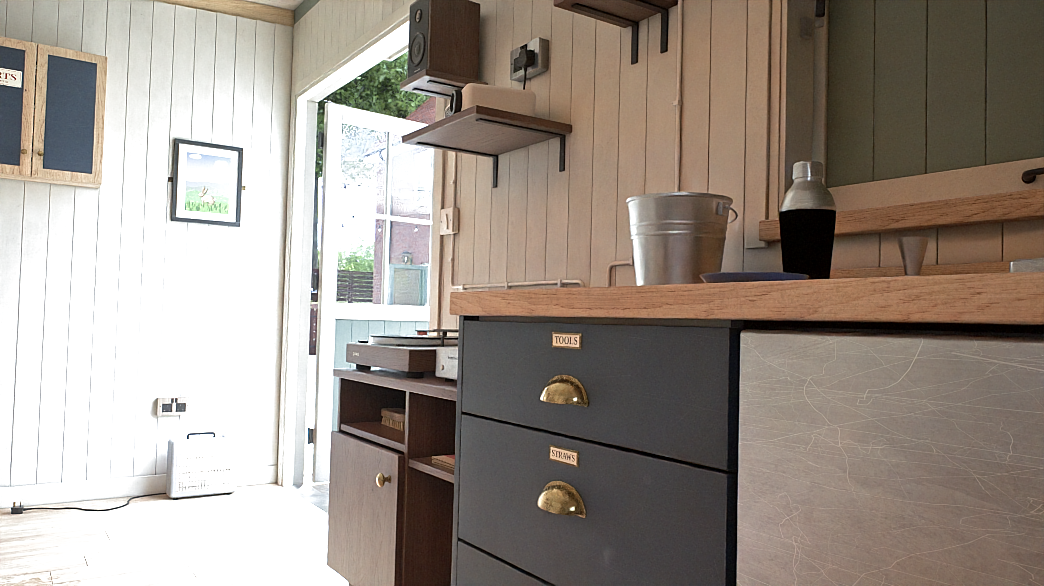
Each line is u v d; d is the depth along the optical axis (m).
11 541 2.901
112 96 3.645
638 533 0.960
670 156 1.756
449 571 1.965
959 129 1.346
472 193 2.488
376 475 2.003
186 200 3.814
